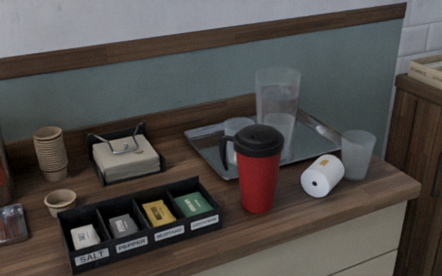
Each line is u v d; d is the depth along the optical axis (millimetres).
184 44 1221
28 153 1145
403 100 1611
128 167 1090
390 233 1129
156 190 964
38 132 1080
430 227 1623
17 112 1112
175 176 1111
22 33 1047
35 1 1032
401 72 1626
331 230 1027
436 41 1634
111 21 1121
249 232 926
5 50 1046
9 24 1028
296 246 997
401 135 1654
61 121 1167
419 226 1669
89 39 1116
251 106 1379
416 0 1517
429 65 1582
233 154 1198
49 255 875
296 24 1346
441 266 1616
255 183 935
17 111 1111
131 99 1225
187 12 1195
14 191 1038
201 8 1207
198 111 1307
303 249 1012
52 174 1086
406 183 1071
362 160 1164
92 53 1126
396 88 1628
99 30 1118
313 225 963
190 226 899
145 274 828
